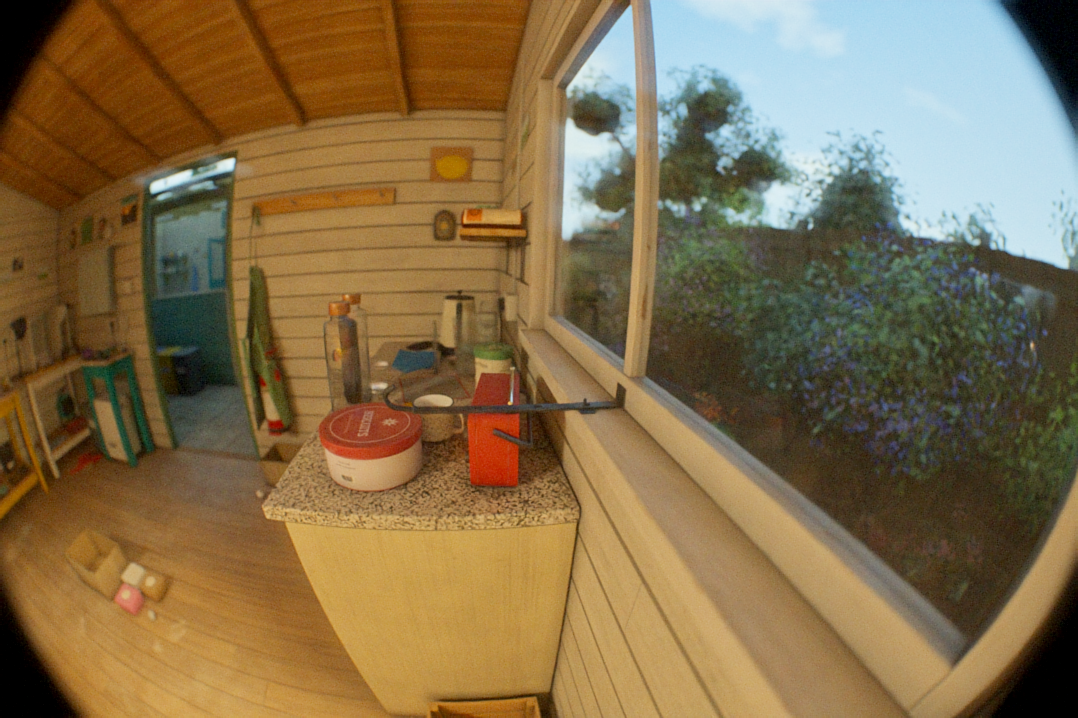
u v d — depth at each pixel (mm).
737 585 210
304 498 531
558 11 651
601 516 501
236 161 1522
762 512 245
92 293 1303
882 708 66
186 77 842
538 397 955
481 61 1360
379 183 1763
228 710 478
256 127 1473
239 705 523
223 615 863
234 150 1499
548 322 1015
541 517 575
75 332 1366
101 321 1454
